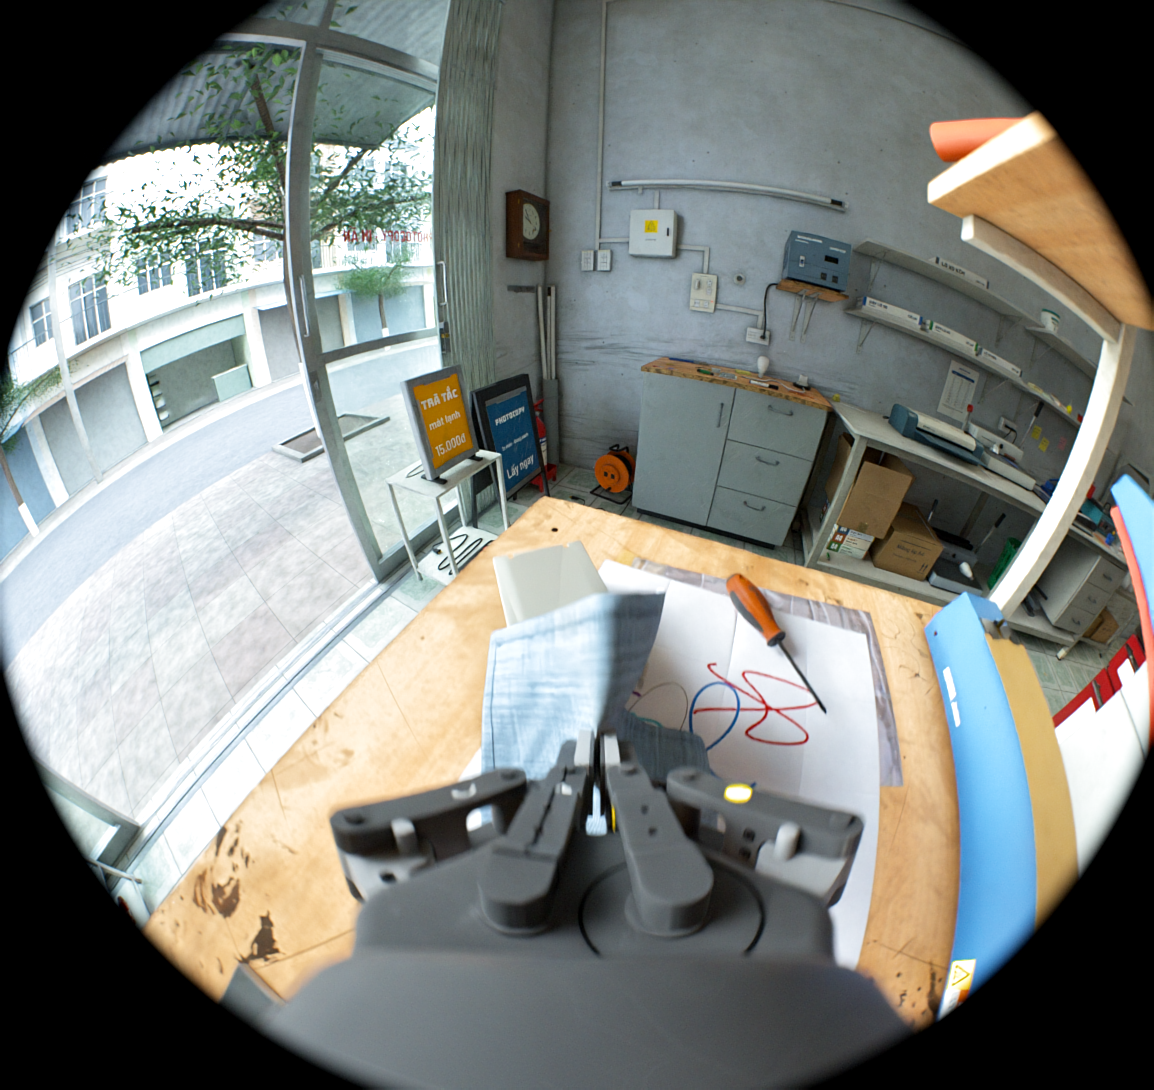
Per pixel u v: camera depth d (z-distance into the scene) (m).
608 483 2.027
